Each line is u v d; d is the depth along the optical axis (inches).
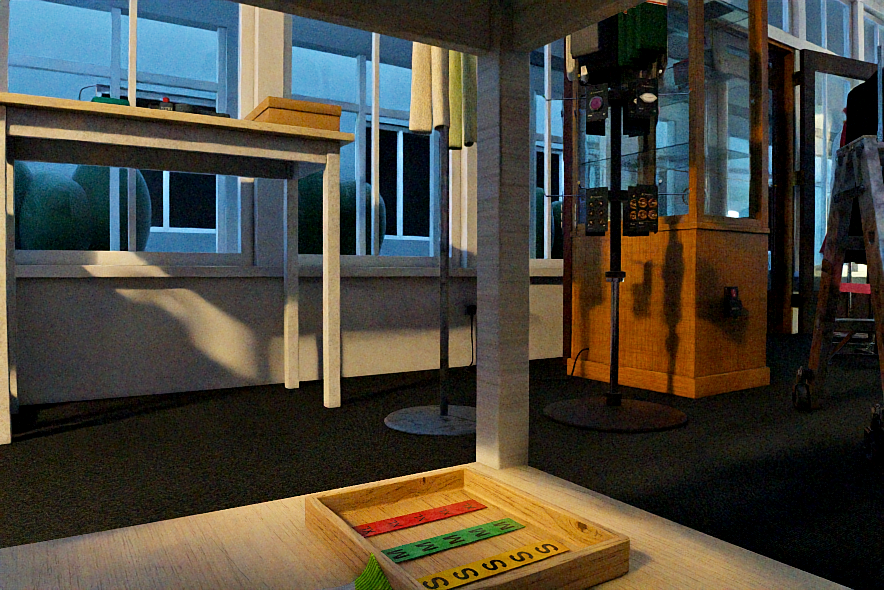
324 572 16.71
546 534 18.70
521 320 26.16
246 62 92.42
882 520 40.97
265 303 93.57
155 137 66.08
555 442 61.92
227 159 85.36
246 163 86.78
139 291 84.07
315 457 56.61
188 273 86.01
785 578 16.15
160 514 42.53
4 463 53.03
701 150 83.37
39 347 77.75
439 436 64.24
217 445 60.19
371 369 103.41
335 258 77.45
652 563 17.21
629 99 67.82
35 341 77.49
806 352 132.17
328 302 77.12
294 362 90.69
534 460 55.91
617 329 72.85
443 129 69.58
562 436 64.21
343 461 55.46
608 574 16.18
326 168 76.88
